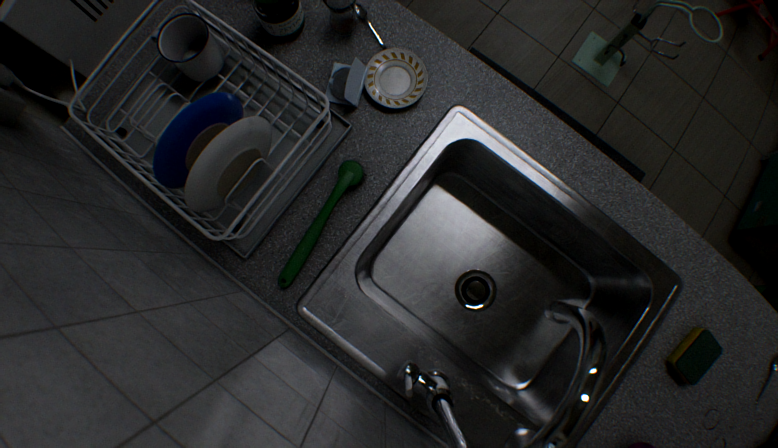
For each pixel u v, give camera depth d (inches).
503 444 24.45
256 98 26.30
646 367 24.88
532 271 32.08
